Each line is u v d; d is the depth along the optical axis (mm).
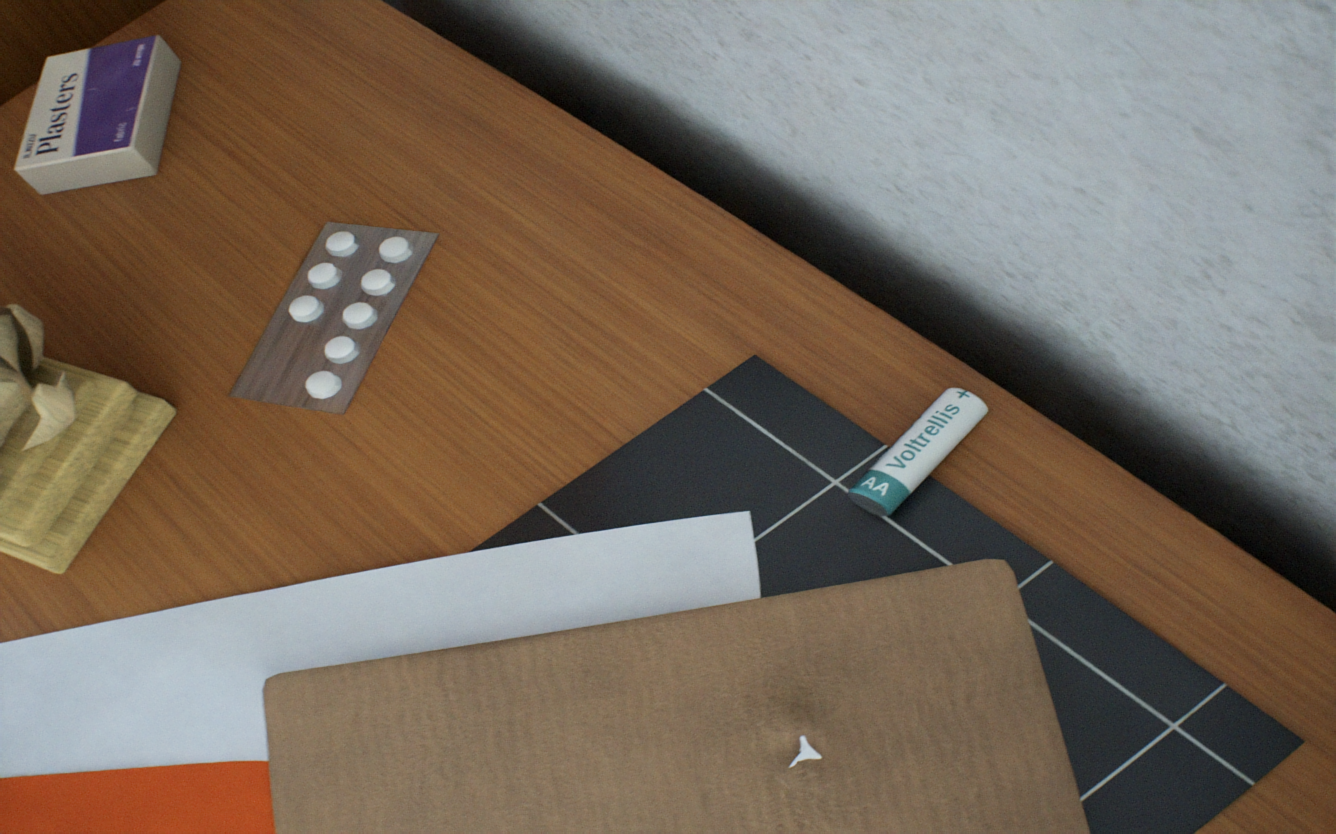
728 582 469
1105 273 441
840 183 534
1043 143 404
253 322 556
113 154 589
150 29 655
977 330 555
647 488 491
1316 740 411
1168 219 388
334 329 547
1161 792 411
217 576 505
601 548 483
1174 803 409
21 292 587
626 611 470
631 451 499
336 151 592
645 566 477
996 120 413
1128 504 460
